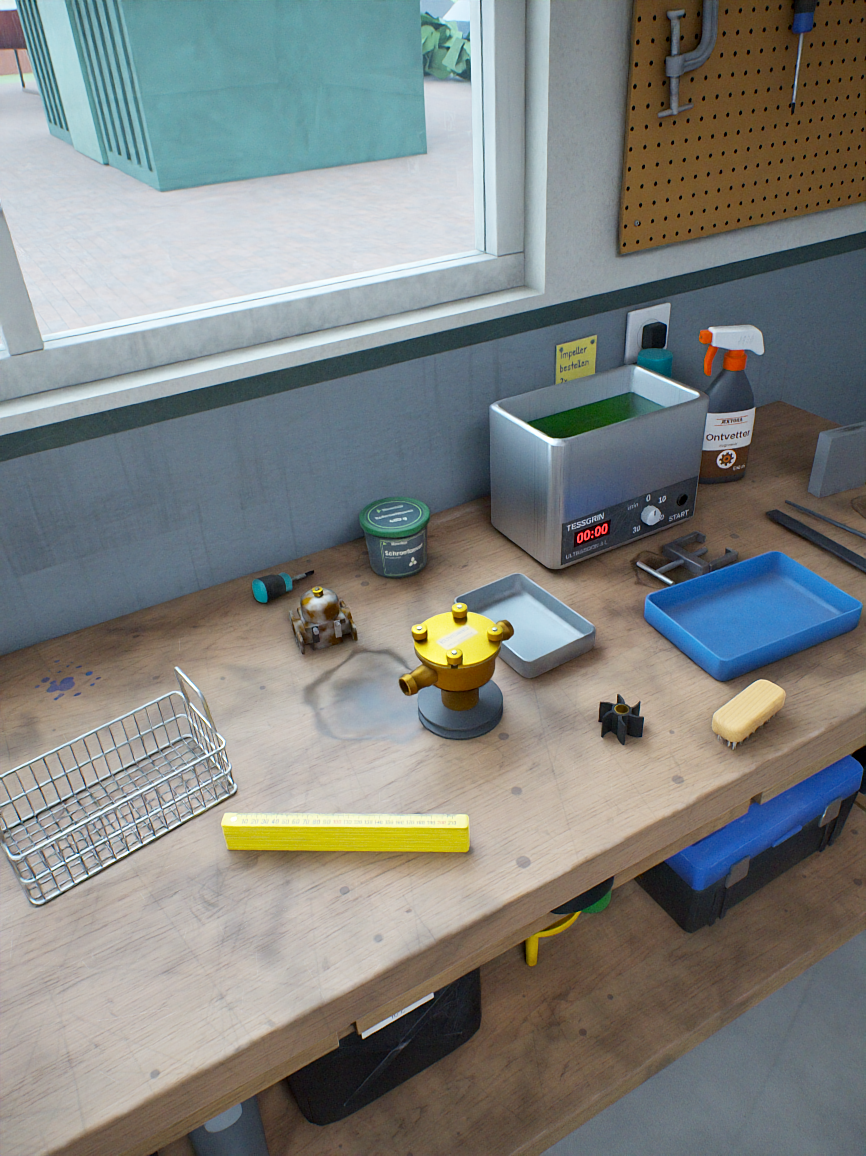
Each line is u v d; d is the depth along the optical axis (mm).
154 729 950
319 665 1077
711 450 1372
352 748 956
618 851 843
